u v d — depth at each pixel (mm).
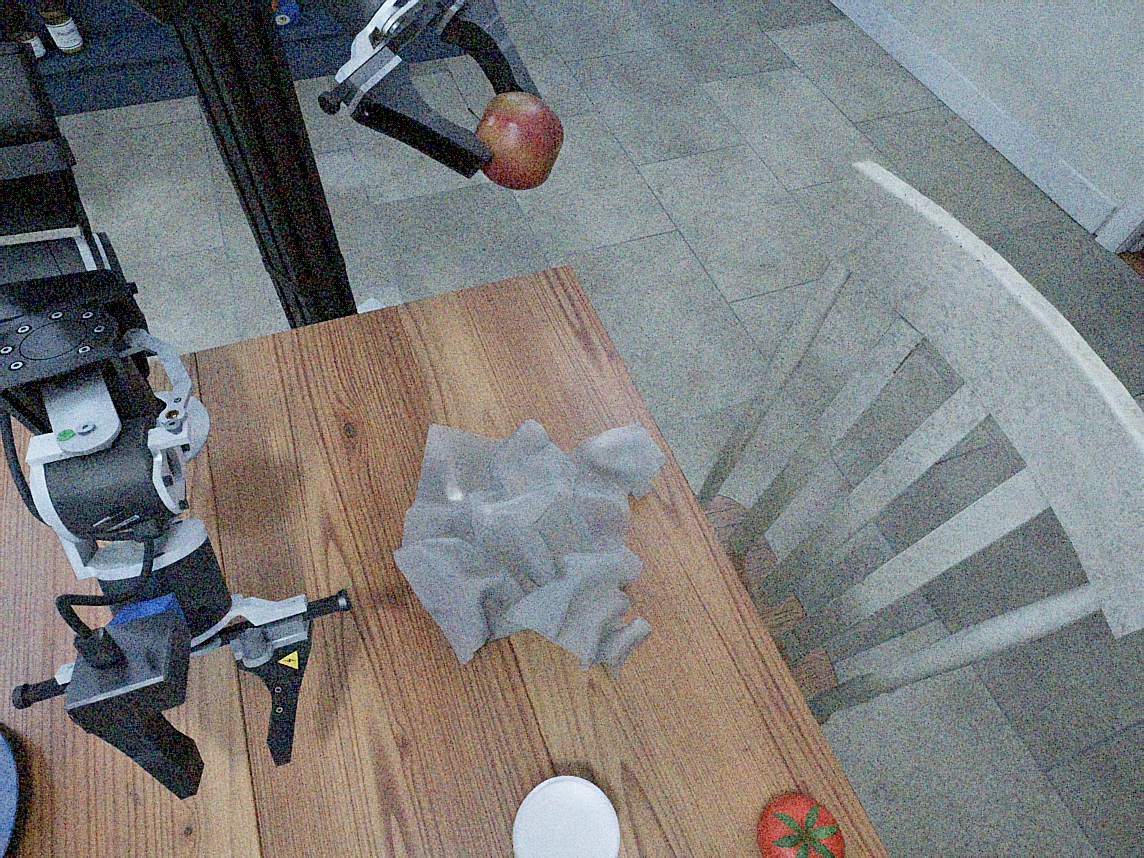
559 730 558
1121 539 489
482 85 2368
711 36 2626
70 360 373
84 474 347
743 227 2045
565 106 2328
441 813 522
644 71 2470
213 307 1767
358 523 646
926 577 686
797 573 879
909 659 685
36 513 357
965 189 2202
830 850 484
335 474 672
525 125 465
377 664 578
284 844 505
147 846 500
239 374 730
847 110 2407
